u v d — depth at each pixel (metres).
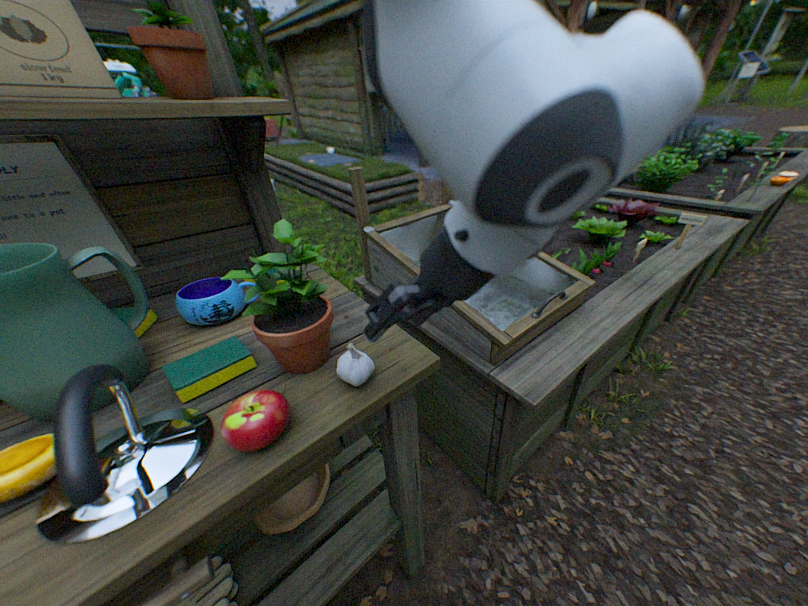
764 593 0.999
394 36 0.200
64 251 0.630
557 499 1.170
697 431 1.385
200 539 0.435
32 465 0.390
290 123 11.954
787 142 4.031
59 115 0.459
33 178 0.577
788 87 11.096
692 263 1.305
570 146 0.165
